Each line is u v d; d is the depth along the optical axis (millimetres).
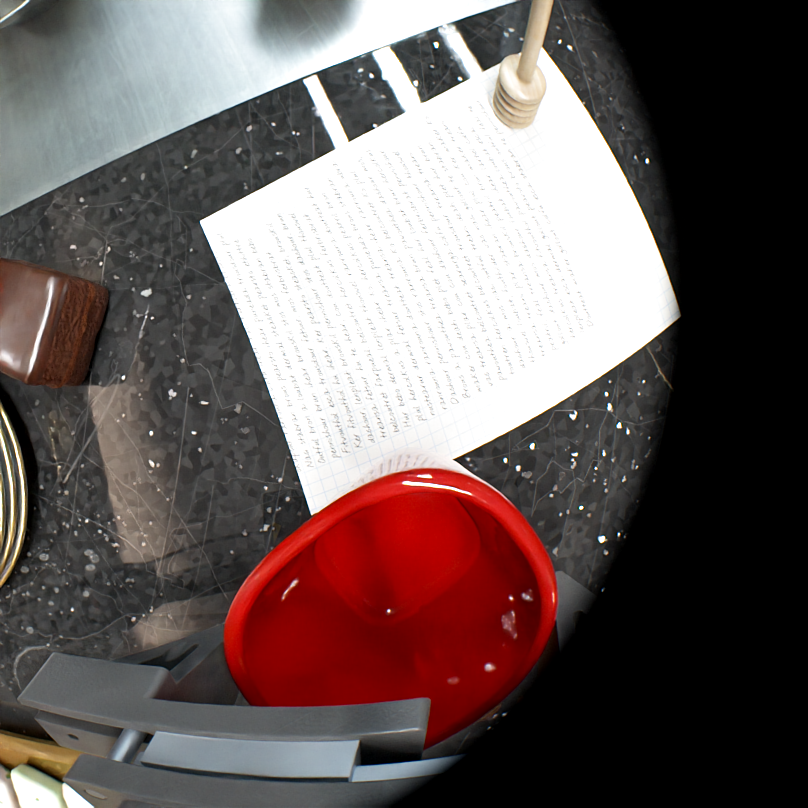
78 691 94
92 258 244
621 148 117
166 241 225
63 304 207
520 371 140
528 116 134
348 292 181
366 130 183
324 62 256
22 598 240
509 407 141
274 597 128
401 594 145
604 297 121
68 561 229
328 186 190
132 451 221
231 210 211
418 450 123
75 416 238
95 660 102
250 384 198
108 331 235
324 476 176
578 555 111
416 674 104
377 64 181
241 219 208
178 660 114
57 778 206
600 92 122
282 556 104
